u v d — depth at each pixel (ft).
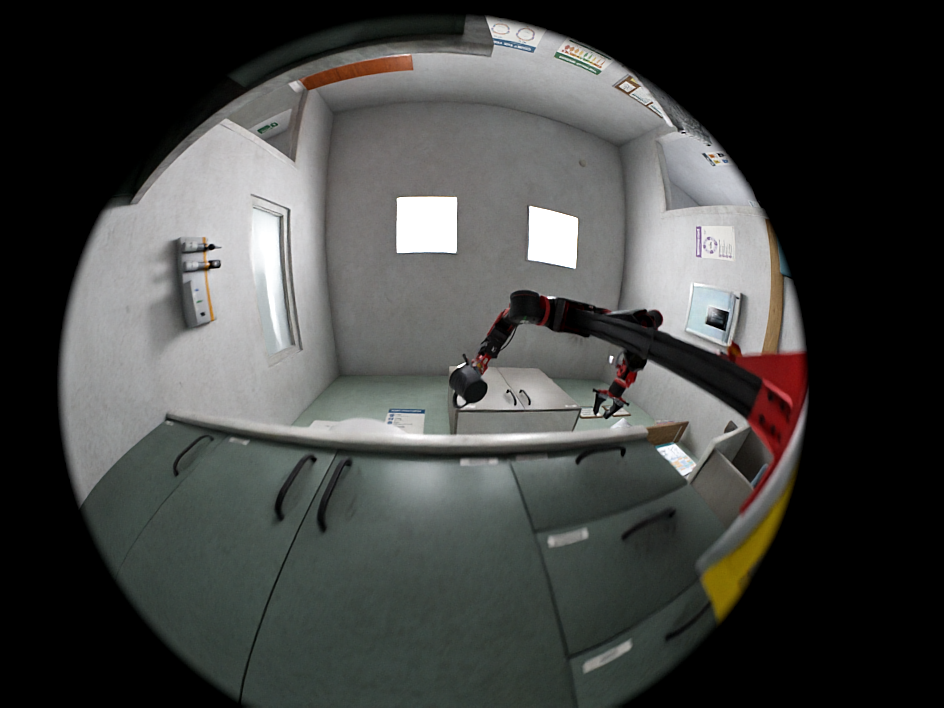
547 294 6.445
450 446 1.539
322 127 3.295
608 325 1.305
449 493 1.215
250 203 2.498
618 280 5.934
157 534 0.468
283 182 3.053
